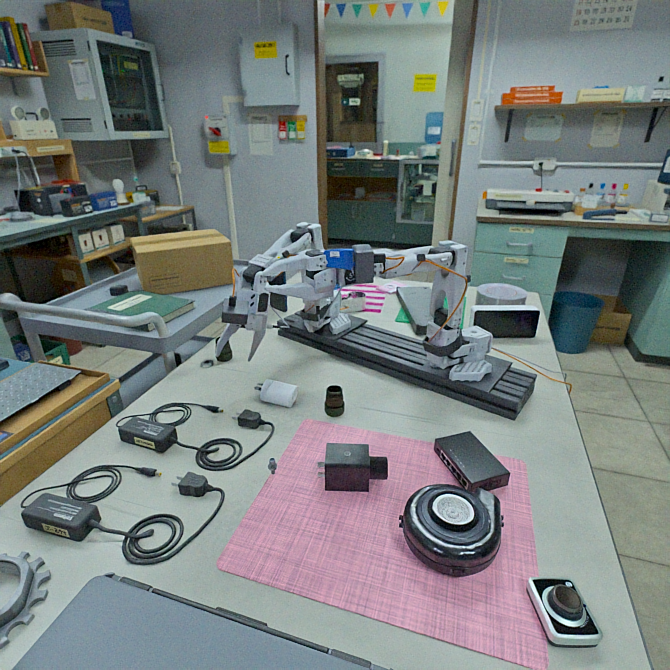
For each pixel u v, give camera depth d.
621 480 1.643
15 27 2.374
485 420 0.768
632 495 1.577
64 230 2.324
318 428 0.749
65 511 0.560
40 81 2.748
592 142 2.576
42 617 0.466
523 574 0.503
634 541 1.404
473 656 0.428
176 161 3.460
